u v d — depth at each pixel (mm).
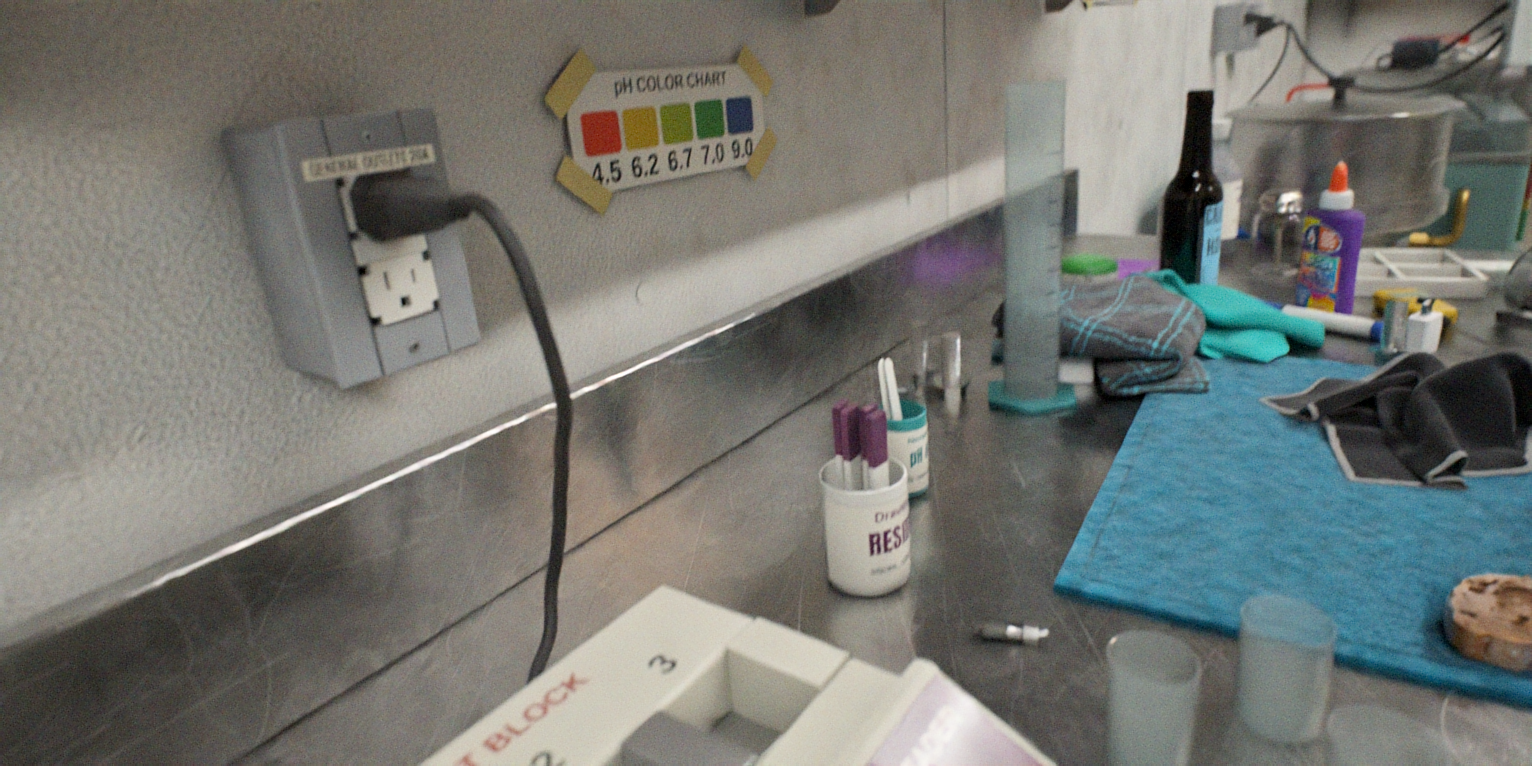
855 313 789
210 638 372
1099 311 733
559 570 435
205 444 384
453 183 469
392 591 440
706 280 651
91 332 346
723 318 656
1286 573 448
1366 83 2367
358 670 430
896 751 271
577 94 524
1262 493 527
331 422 430
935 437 652
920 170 915
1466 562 445
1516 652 364
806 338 727
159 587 354
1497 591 398
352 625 425
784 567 501
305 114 402
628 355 594
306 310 372
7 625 335
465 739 304
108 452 355
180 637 362
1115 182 1540
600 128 543
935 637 429
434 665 441
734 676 341
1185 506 520
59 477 343
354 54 417
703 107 618
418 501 446
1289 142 1115
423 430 472
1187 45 1863
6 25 314
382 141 372
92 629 336
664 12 582
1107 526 506
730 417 654
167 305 366
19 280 326
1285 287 947
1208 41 2046
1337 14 3624
